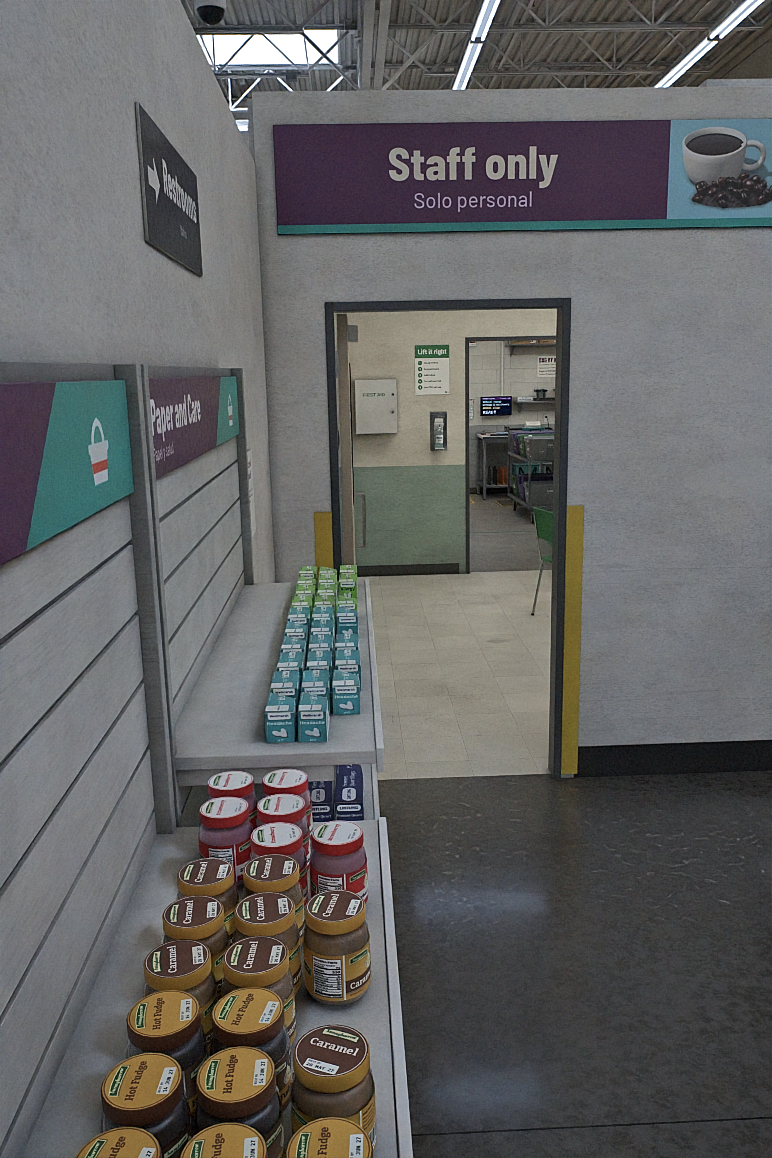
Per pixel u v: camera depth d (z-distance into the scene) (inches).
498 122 141.88
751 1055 98.76
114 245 54.61
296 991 39.54
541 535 268.15
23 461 33.06
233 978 35.07
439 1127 90.24
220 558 82.85
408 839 145.88
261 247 144.97
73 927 38.29
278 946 36.51
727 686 164.06
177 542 63.06
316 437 151.72
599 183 144.38
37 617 35.47
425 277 146.91
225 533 86.51
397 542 332.18
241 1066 30.23
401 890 131.59
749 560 159.17
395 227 144.62
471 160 142.92
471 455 544.69
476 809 155.36
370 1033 37.54
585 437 153.45
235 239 114.08
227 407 87.80
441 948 118.19
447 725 192.39
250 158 135.16
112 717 45.25
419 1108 92.62
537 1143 88.13
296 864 42.57
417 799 159.44
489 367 534.02
